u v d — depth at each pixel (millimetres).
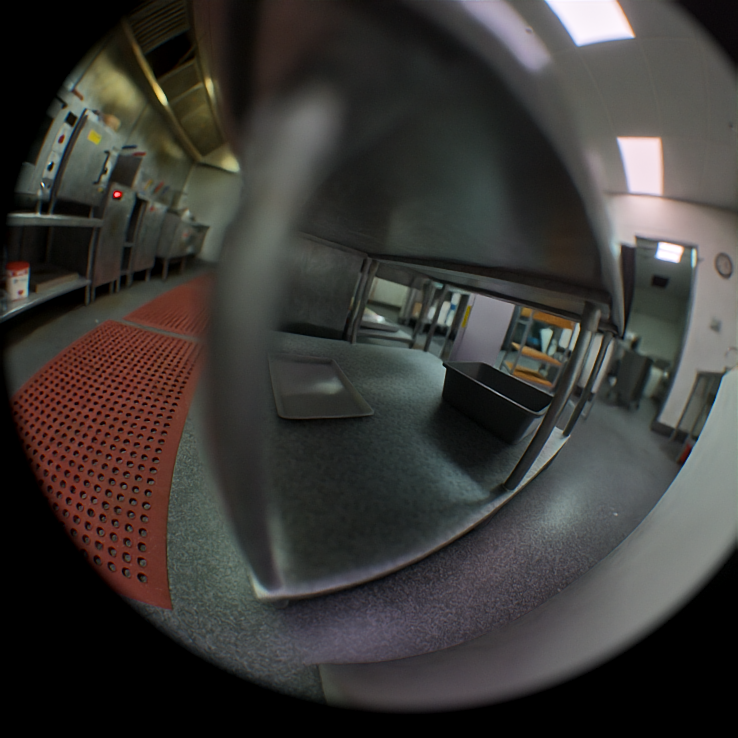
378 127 134
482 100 106
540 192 191
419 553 274
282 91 60
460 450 679
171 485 283
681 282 3107
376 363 1302
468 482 521
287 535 237
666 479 598
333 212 561
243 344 79
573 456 1050
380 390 984
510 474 522
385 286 5928
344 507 354
